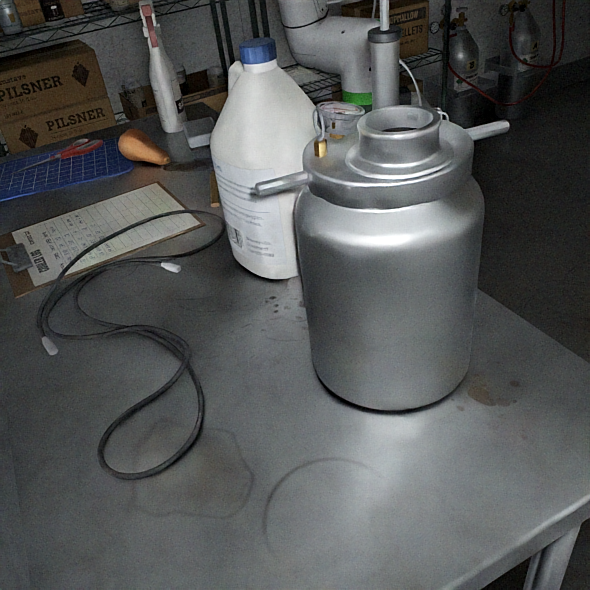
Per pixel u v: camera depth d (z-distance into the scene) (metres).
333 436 0.574
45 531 0.528
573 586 1.278
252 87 0.692
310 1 1.427
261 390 0.637
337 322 0.538
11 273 0.909
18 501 0.554
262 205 0.730
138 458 0.583
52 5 1.883
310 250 0.515
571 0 3.409
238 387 0.646
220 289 0.806
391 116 0.490
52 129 2.117
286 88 0.701
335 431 0.578
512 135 3.228
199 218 0.981
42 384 0.692
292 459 0.558
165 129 1.343
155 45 1.218
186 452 0.581
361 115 0.510
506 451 0.535
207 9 2.504
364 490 0.521
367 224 0.471
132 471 0.571
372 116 0.482
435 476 0.523
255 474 0.549
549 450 0.530
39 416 0.649
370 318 0.514
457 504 0.499
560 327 1.945
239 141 0.704
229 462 0.564
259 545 0.491
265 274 0.802
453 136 0.499
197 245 0.914
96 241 0.958
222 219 0.958
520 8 2.994
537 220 2.495
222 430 0.598
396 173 0.449
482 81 3.156
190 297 0.800
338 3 2.761
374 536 0.485
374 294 0.496
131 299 0.814
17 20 1.879
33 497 0.561
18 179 1.221
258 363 0.673
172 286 0.828
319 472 0.542
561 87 3.724
